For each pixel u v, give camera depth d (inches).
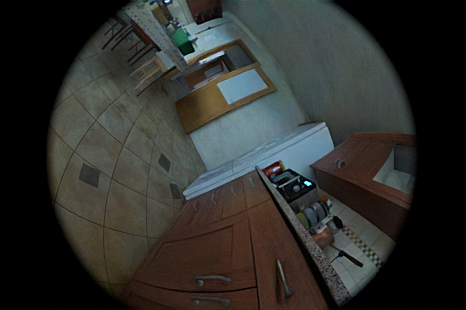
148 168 38.49
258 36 78.57
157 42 22.53
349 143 38.83
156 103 62.73
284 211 15.36
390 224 7.67
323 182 40.89
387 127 23.03
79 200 10.05
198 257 14.42
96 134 19.58
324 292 3.32
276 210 18.13
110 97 26.63
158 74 80.10
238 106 88.72
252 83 88.14
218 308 5.37
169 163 53.83
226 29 83.42
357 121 42.79
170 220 36.31
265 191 26.19
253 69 88.26
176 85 124.28
